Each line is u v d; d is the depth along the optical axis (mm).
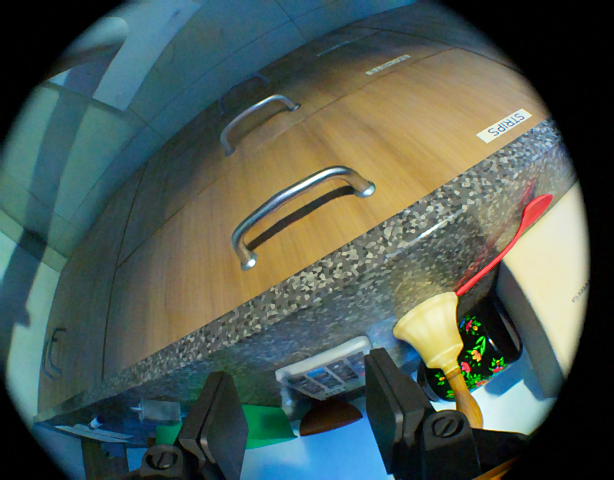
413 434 54
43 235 947
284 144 352
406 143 238
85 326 472
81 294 586
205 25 582
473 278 227
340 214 241
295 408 457
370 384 85
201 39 618
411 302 233
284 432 376
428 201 175
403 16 448
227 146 417
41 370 649
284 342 229
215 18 570
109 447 641
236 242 246
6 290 683
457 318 318
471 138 196
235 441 79
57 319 691
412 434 55
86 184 870
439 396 308
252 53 699
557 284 162
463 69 242
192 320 280
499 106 188
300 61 535
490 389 380
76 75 534
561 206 176
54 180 793
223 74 736
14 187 710
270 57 722
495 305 286
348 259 190
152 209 512
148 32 531
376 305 218
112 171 876
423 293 227
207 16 557
